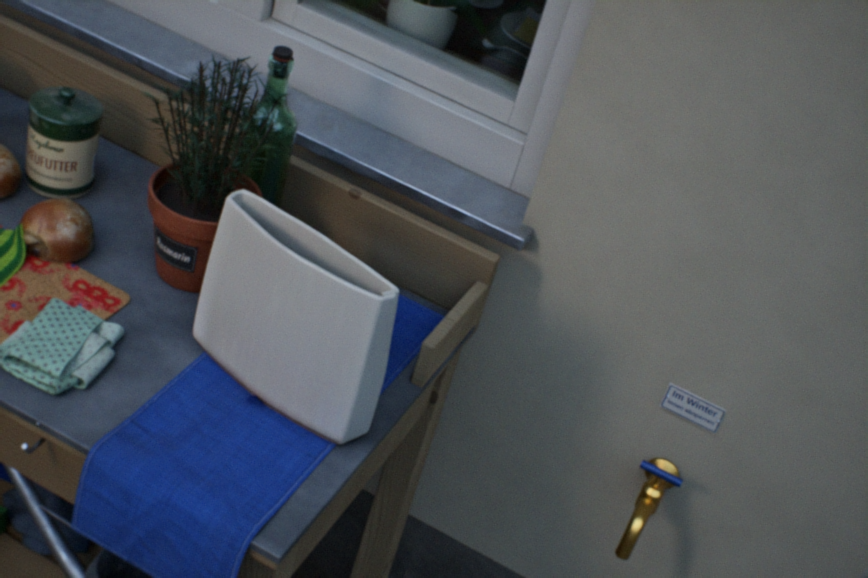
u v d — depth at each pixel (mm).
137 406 1547
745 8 1603
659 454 1955
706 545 1992
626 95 1721
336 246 1517
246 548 1421
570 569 2133
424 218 1949
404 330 1790
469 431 2095
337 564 2370
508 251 1910
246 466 1510
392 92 1958
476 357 2022
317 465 1540
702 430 1903
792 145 1654
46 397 1522
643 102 1715
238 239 1538
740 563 1980
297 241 1555
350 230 1867
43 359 1527
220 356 1618
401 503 2006
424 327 1807
